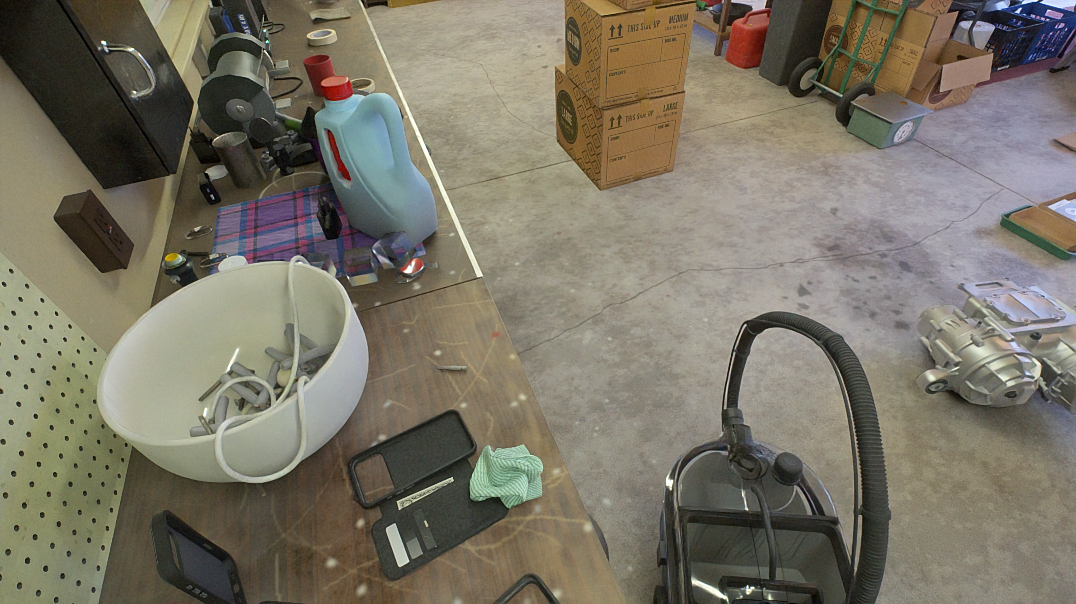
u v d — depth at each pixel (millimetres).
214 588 565
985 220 2443
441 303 934
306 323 834
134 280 942
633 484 1617
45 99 814
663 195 2714
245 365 815
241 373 780
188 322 754
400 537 642
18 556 522
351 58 1819
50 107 823
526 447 724
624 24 2217
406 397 793
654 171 2821
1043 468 1591
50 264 736
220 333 798
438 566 619
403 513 664
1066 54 3413
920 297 2116
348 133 898
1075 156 2787
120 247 856
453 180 2915
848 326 2026
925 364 1883
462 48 4374
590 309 2157
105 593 615
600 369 1937
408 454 723
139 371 691
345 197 1028
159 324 717
